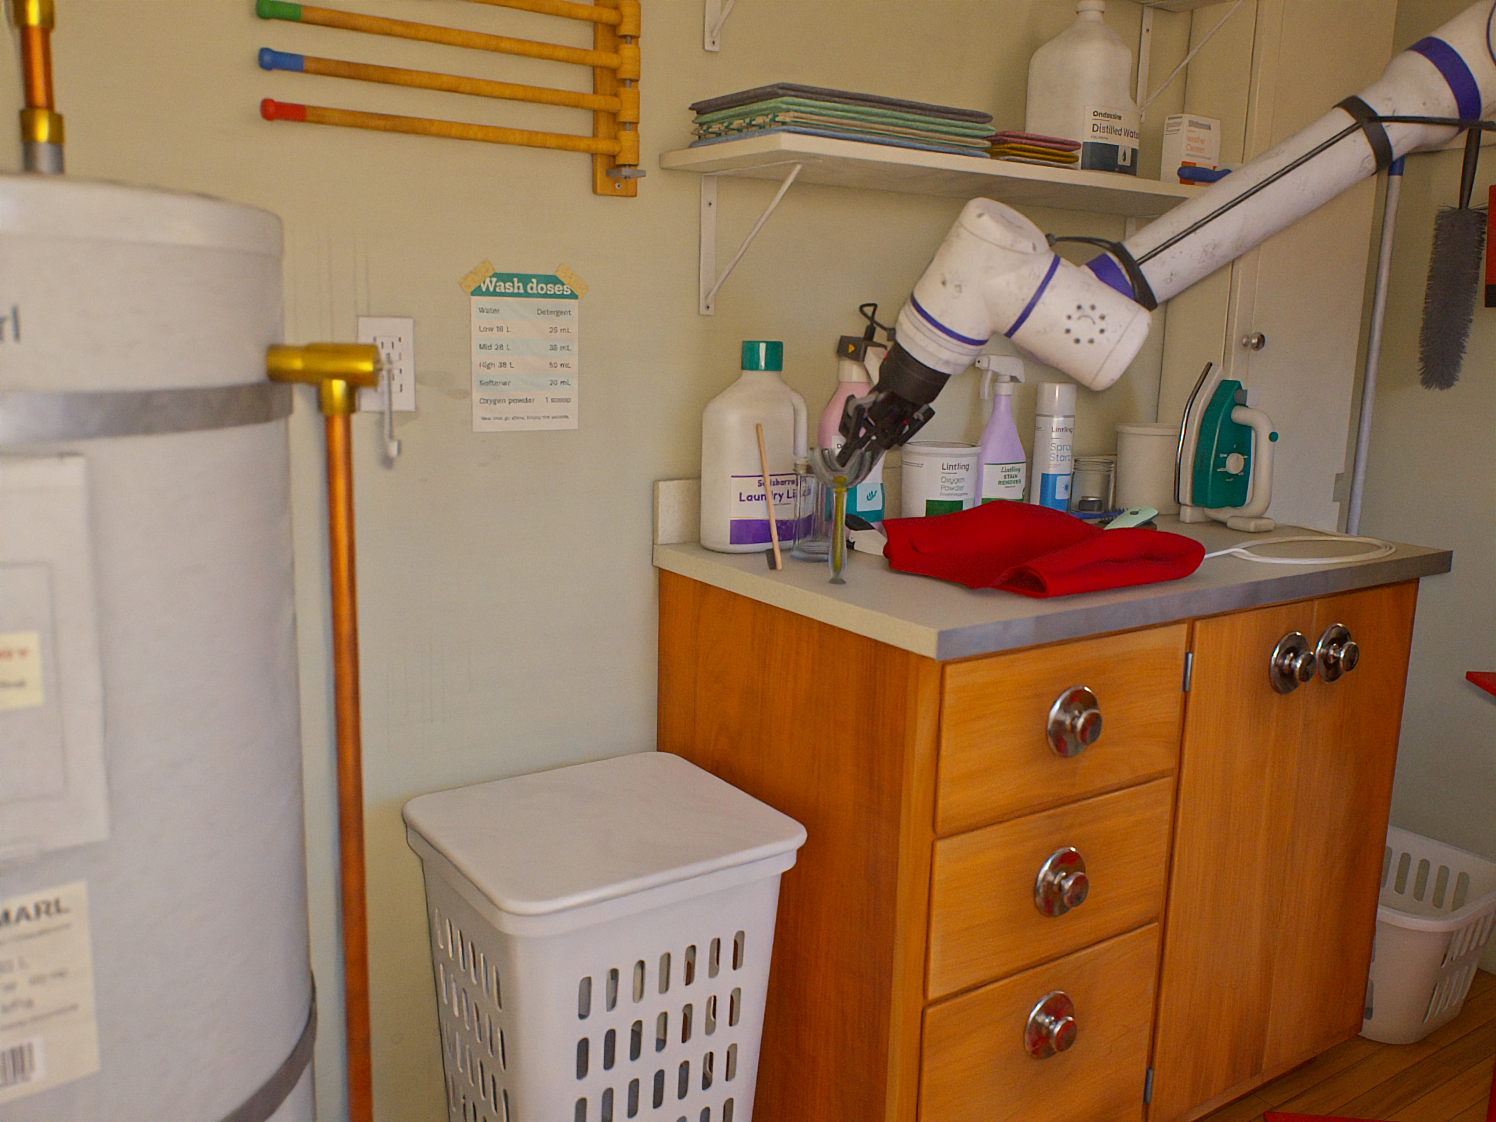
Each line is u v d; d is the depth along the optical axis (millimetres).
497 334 1631
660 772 1707
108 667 909
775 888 1533
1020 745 1489
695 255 1777
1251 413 2050
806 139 1513
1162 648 1612
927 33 1941
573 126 1642
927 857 1447
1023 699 1479
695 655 1769
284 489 1094
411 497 1604
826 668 1527
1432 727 2556
